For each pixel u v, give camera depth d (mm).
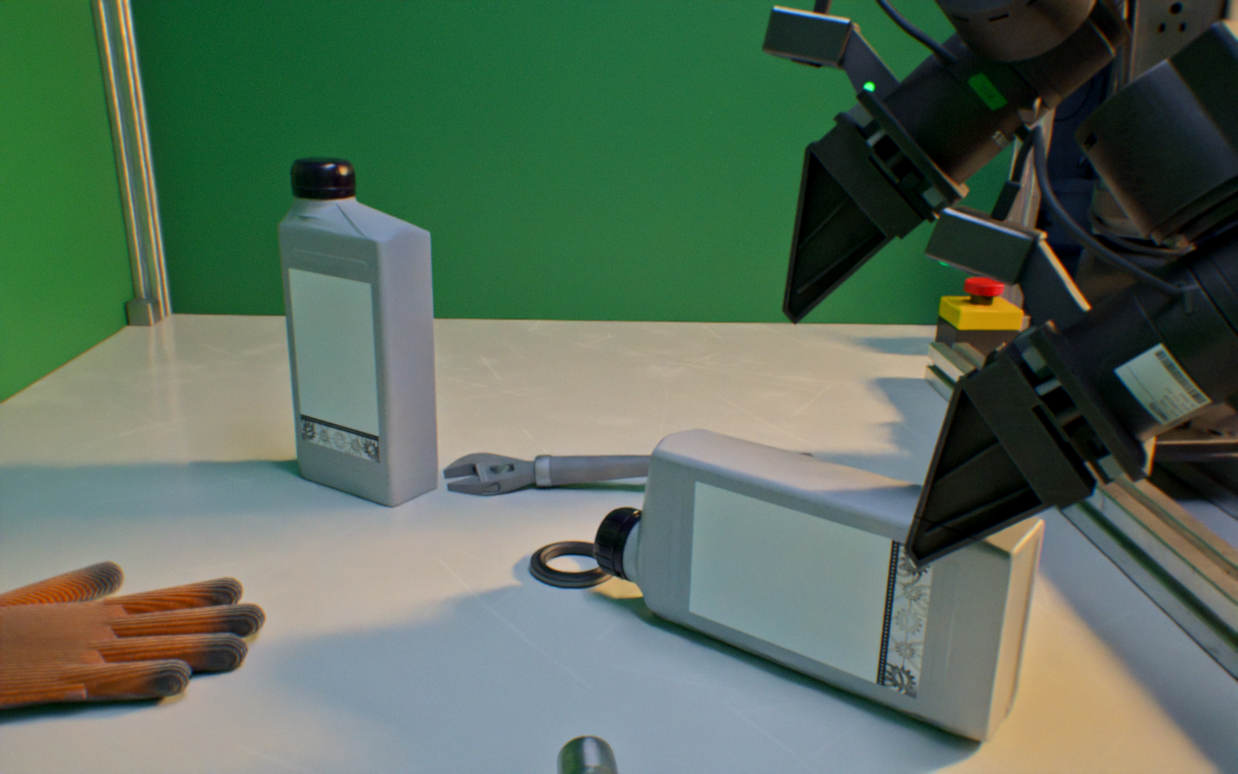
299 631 621
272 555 710
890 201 543
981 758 525
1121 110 450
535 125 1238
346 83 1219
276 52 1207
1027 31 477
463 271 1291
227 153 1241
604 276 1297
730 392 1058
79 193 1129
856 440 936
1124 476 765
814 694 571
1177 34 741
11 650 560
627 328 1285
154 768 508
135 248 1245
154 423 942
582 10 1199
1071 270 6060
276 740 527
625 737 532
